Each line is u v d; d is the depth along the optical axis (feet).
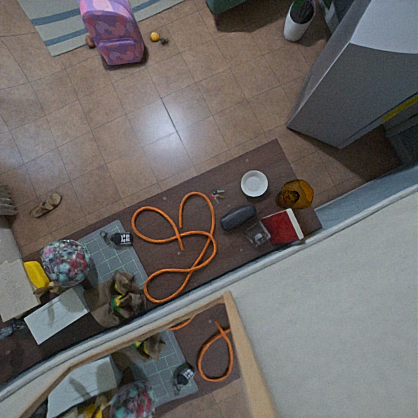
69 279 2.701
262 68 6.212
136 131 6.072
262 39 6.287
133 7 6.352
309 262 2.157
